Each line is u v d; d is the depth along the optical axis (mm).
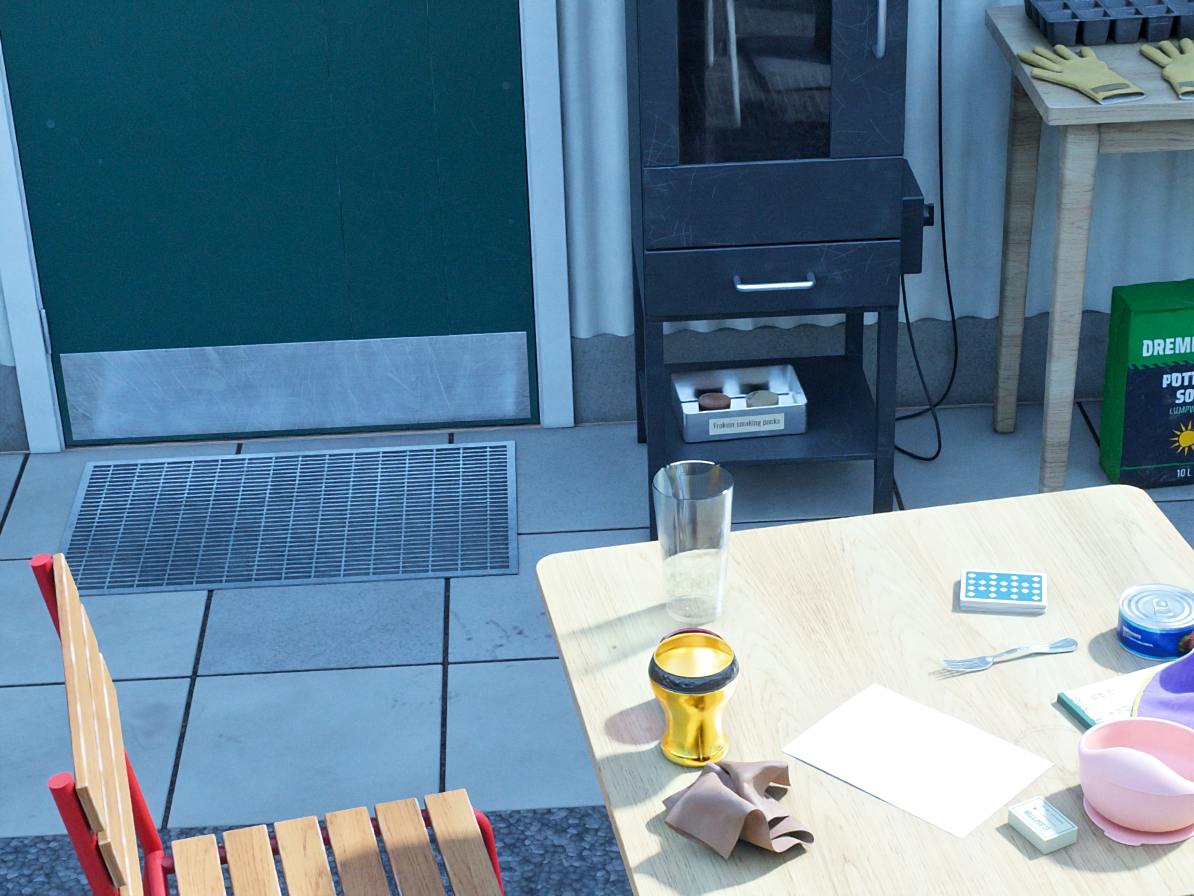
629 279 4295
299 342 4317
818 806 2130
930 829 2095
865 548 2537
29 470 4330
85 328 4283
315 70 4075
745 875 2046
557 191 4189
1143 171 4257
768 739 2226
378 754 3493
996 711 2256
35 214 4175
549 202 4198
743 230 3737
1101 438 4179
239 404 4369
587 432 4395
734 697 2291
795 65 4033
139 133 4113
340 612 3853
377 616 3839
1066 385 3854
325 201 4190
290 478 4263
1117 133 3666
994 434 4338
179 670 3713
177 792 3423
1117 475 4121
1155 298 4002
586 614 2435
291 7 4020
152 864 2569
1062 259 3747
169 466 4321
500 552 4007
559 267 4258
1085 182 3684
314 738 3535
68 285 4242
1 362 4320
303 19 4031
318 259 4241
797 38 4010
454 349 4338
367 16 4034
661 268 3761
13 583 3969
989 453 4273
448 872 2517
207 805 3393
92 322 4278
